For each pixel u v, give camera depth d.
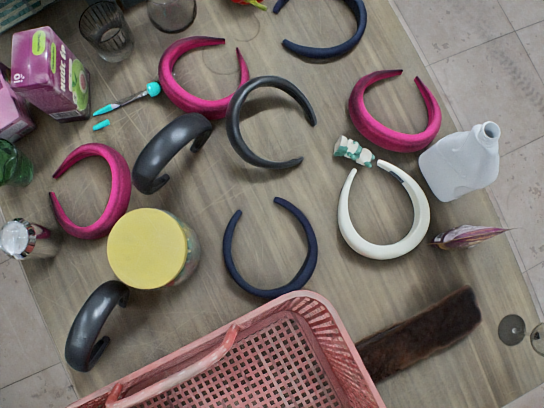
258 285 0.853
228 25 0.878
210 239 0.857
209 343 0.719
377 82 0.870
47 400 1.816
